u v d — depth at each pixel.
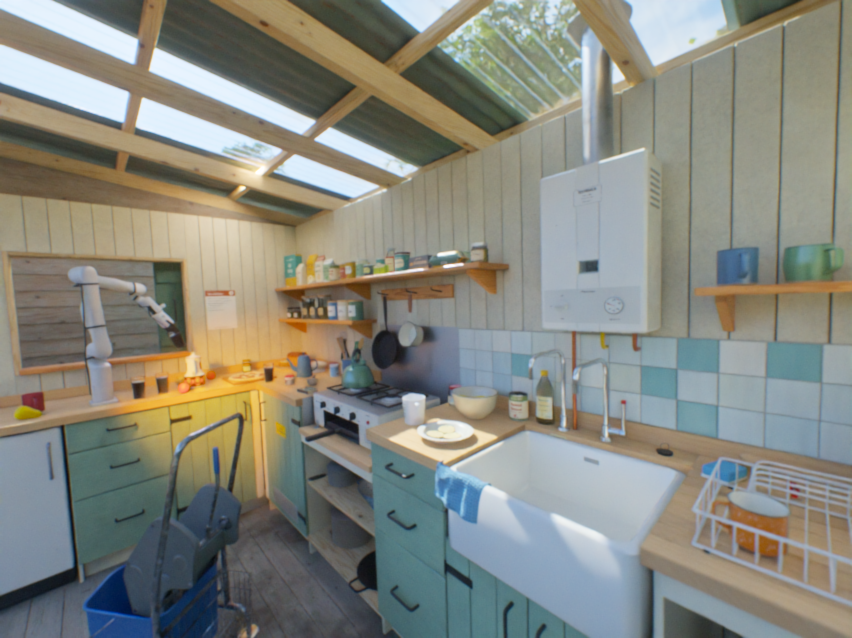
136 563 1.194
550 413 1.402
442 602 1.206
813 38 0.893
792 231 0.942
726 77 1.016
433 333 1.955
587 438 1.271
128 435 1.974
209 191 2.830
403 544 1.344
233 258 2.807
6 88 1.613
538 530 0.877
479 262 1.435
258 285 2.939
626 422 1.257
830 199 0.891
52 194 2.131
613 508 1.180
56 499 1.789
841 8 0.866
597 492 1.215
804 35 0.904
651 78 1.148
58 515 1.795
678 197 1.117
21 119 1.606
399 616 1.396
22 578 1.717
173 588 1.172
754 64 0.973
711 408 1.086
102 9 1.182
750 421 1.023
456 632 1.166
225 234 2.765
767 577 0.633
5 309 2.016
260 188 2.307
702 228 1.079
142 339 3.070
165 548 1.122
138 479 2.008
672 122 1.115
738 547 0.709
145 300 2.250
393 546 1.393
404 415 1.497
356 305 2.258
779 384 0.975
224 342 2.777
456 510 1.061
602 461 1.196
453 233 1.809
